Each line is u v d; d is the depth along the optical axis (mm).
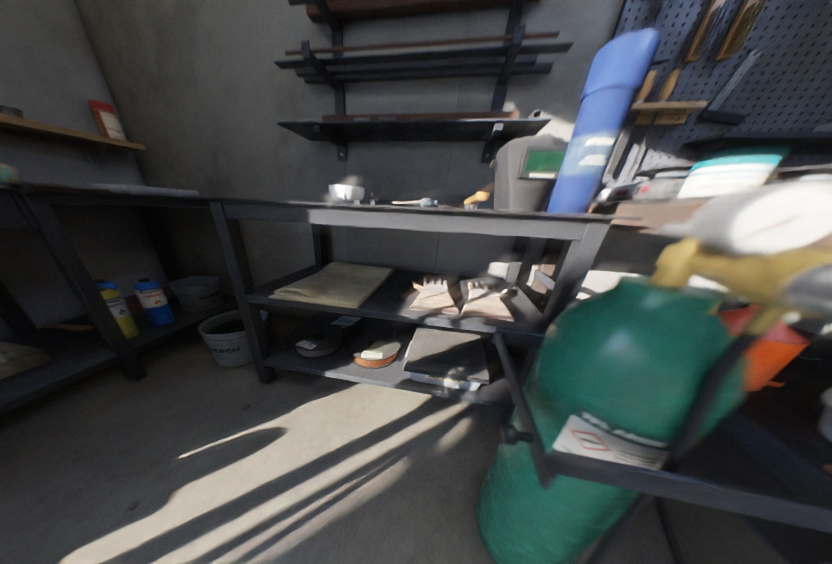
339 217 550
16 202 572
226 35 863
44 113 883
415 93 828
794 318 896
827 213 130
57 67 895
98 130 1019
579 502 301
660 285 243
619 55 373
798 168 452
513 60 641
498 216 483
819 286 136
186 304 1111
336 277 892
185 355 1019
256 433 689
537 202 662
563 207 480
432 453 657
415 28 756
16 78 819
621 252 914
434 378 731
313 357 854
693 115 705
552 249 892
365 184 991
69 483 549
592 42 695
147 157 1134
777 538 282
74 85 940
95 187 790
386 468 613
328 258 1177
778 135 602
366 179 982
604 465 211
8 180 590
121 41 939
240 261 673
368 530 493
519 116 799
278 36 834
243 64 891
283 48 846
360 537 482
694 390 207
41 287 937
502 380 787
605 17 670
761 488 335
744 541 505
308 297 697
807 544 278
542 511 340
